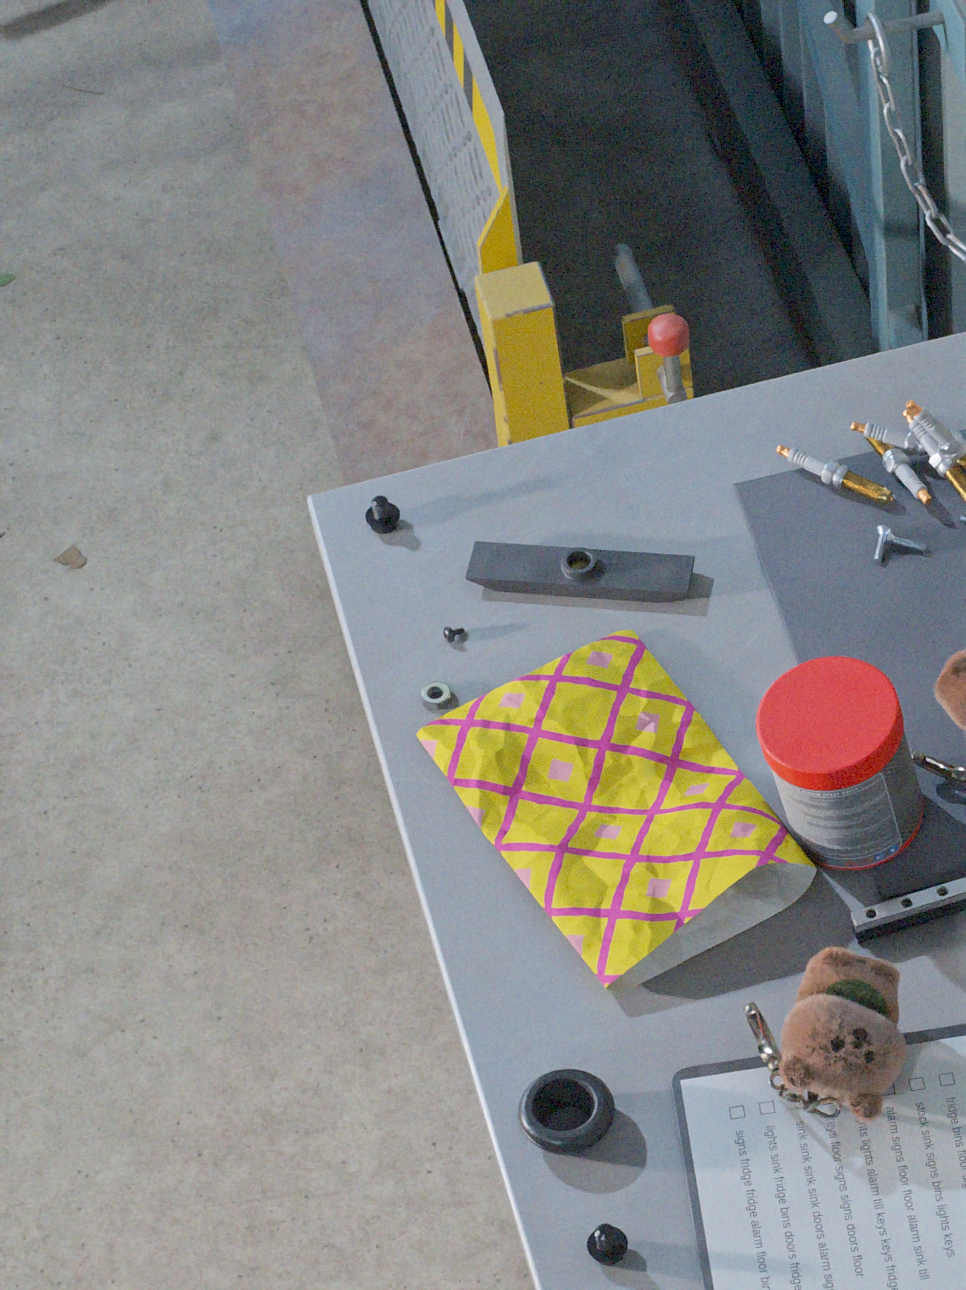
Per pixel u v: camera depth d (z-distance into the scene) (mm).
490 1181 2853
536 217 3554
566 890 1921
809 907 1929
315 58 3699
